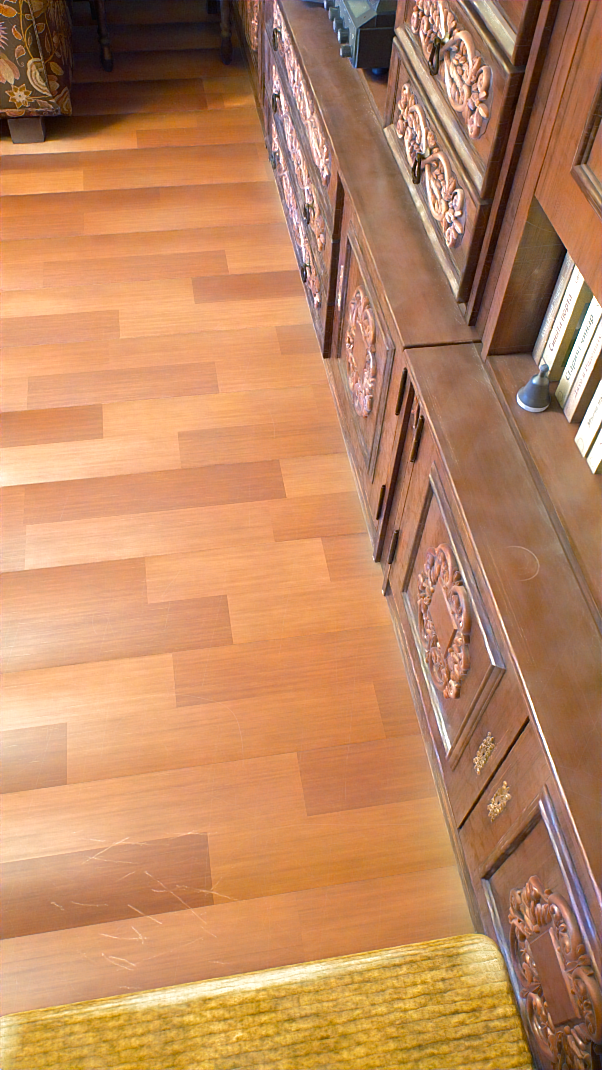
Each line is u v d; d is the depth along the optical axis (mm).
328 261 1611
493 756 972
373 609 1451
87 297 1936
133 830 1210
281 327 1896
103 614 1426
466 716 1030
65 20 2383
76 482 1600
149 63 2649
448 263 1105
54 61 2156
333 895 1165
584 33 722
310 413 1734
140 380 1775
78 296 1937
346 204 1421
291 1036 653
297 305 1945
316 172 1608
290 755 1286
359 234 1351
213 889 1165
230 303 1941
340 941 1130
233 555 1509
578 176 741
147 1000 669
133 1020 658
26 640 1390
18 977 1091
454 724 1117
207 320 1902
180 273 2003
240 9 2550
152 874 1174
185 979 1096
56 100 2221
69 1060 641
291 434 1696
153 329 1876
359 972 686
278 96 1951
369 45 1396
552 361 979
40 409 1714
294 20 1627
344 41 1426
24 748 1278
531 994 908
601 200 712
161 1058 643
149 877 1171
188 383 1775
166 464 1635
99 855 1187
